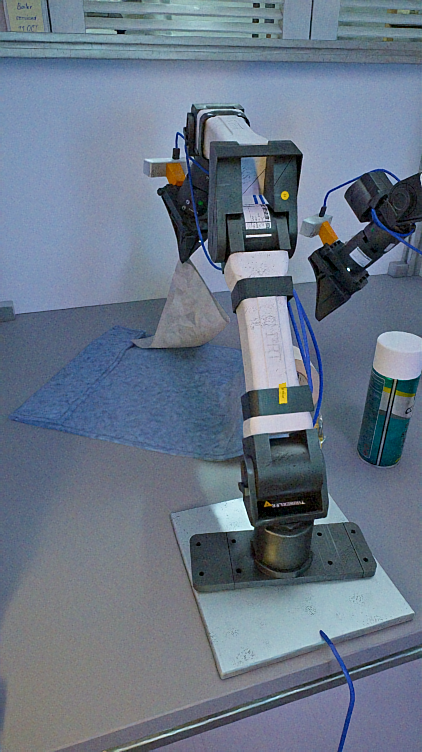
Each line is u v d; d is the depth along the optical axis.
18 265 1.139
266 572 0.532
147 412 0.825
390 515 0.634
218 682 0.456
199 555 0.554
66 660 0.473
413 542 0.596
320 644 0.479
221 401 0.848
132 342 1.035
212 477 0.695
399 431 0.679
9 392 0.886
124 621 0.508
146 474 0.700
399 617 0.501
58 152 1.055
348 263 0.852
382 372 0.647
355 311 1.206
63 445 0.756
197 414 0.820
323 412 0.833
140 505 0.648
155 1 2.137
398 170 1.305
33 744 0.413
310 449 0.501
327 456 0.734
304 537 0.511
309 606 0.512
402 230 0.799
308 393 0.514
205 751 0.995
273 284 0.533
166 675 0.462
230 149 0.516
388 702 1.075
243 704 0.494
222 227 0.536
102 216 1.142
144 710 0.436
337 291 0.854
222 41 1.012
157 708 0.437
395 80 1.192
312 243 1.332
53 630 0.499
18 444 0.758
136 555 0.579
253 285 0.530
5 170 1.042
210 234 0.575
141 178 1.128
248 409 0.518
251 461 0.507
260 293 0.529
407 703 1.073
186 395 0.870
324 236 0.870
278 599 0.518
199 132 0.673
